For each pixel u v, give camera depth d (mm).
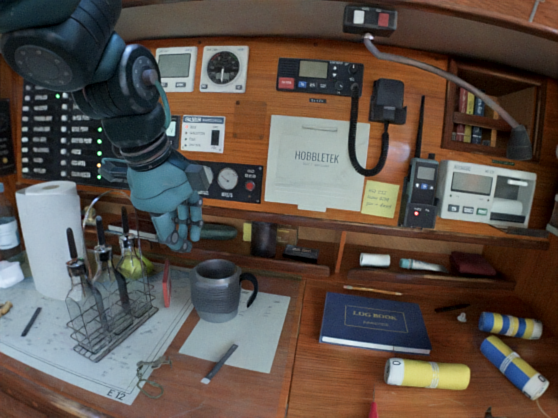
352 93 589
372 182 652
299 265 789
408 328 565
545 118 573
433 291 732
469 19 365
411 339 533
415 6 362
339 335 543
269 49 630
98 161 724
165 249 833
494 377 445
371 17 394
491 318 552
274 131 631
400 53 597
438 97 602
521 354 493
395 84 579
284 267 797
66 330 485
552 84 556
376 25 396
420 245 967
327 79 613
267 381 448
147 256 804
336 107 635
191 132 677
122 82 249
